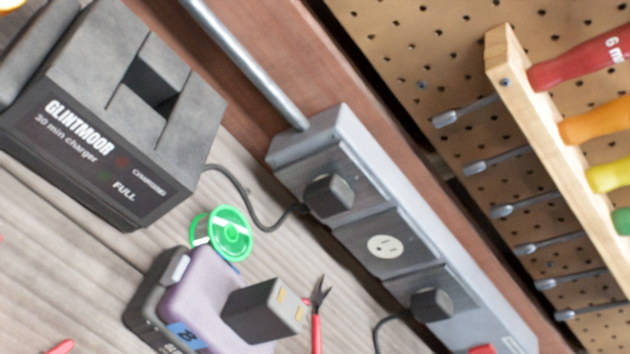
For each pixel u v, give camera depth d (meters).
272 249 0.607
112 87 0.408
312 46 0.525
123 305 0.448
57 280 0.413
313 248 0.664
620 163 0.504
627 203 0.581
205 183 0.561
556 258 0.656
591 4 0.448
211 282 0.451
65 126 0.392
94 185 0.424
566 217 0.609
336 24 0.642
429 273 0.644
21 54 0.390
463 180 0.600
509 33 0.461
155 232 0.495
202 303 0.438
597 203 0.523
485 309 0.686
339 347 0.643
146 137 0.418
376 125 0.575
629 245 0.586
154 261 0.477
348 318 0.674
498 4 0.464
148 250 0.483
